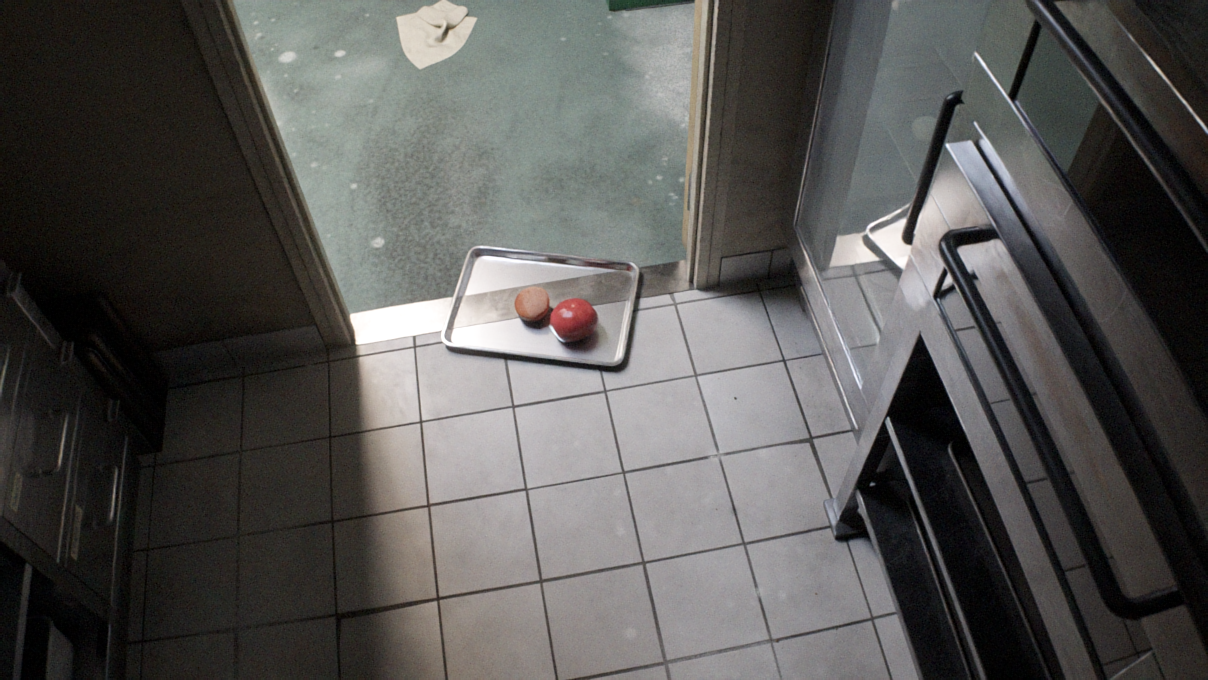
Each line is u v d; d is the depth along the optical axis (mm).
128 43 1522
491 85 2883
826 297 1921
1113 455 858
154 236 1905
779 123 1966
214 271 2025
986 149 1087
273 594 1943
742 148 2009
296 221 1938
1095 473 894
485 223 2539
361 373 2268
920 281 1259
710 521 2006
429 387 2237
